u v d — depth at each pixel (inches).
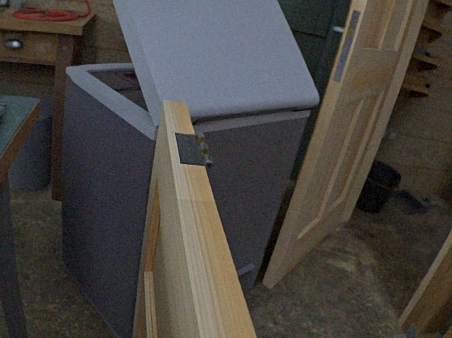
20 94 76.20
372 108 70.17
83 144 43.33
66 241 53.34
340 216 85.44
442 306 54.66
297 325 57.65
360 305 64.25
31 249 58.82
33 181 71.54
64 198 50.63
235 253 52.85
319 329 57.66
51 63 60.55
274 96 41.86
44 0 68.46
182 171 19.88
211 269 13.89
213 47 38.06
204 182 19.37
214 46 38.21
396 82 73.71
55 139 66.06
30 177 70.69
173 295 16.28
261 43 43.58
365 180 91.91
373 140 79.20
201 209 17.20
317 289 66.07
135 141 35.34
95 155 41.59
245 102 38.52
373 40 53.90
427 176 109.63
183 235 15.29
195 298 12.46
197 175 19.85
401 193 107.37
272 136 45.87
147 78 32.42
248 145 43.34
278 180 51.74
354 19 45.06
